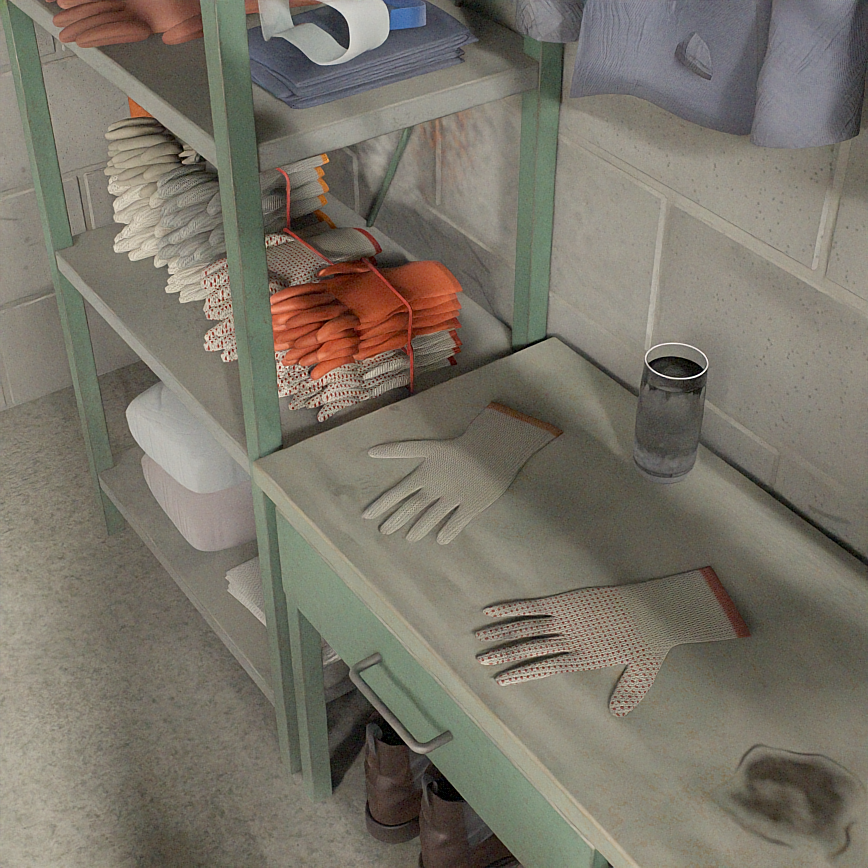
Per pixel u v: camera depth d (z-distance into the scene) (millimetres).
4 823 1779
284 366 1593
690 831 1106
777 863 1082
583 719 1196
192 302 1787
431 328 1629
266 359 1439
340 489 1435
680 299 1457
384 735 1736
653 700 1213
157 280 1828
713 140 1329
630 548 1365
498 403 1542
